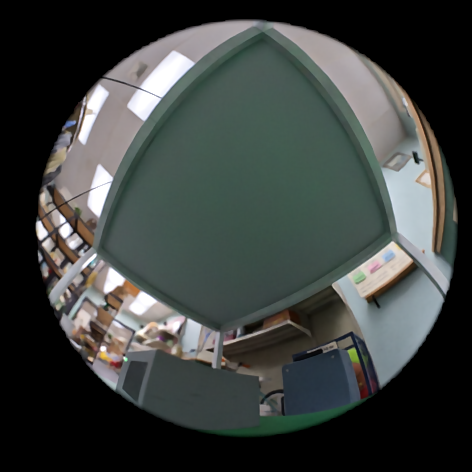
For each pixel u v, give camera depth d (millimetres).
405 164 1474
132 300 4150
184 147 433
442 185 405
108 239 622
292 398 443
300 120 389
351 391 315
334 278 669
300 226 574
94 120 1540
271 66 302
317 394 394
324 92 316
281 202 526
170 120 386
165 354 229
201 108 373
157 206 535
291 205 531
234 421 179
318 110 367
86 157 1883
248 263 670
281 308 789
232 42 231
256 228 580
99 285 3955
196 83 319
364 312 1022
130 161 406
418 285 743
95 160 1947
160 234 600
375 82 1246
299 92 343
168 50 1128
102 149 1866
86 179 2113
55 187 1278
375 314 930
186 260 669
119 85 1311
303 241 609
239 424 175
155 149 430
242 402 240
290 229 581
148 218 561
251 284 743
